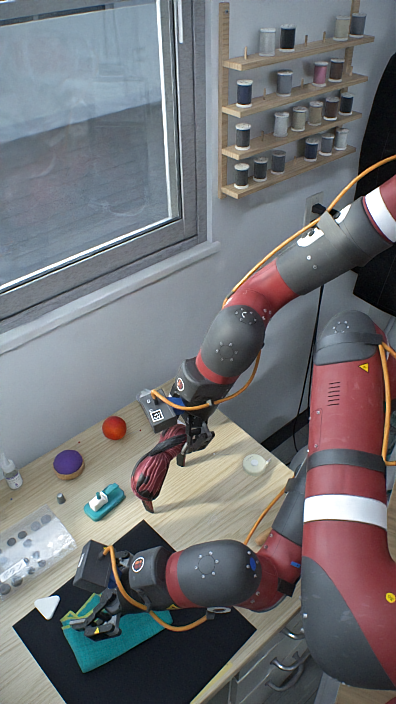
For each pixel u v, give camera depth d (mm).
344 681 572
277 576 811
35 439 1202
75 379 1190
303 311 1731
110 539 1030
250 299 904
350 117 1259
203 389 907
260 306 903
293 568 830
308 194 1420
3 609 927
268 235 1395
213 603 731
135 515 1070
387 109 1300
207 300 1364
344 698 820
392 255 1498
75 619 850
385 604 566
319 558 617
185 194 1154
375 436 682
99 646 858
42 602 931
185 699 814
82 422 1281
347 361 739
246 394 1760
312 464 689
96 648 855
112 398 1311
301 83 1126
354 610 567
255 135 1174
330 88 1156
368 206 791
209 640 883
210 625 902
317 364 772
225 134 1094
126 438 1223
